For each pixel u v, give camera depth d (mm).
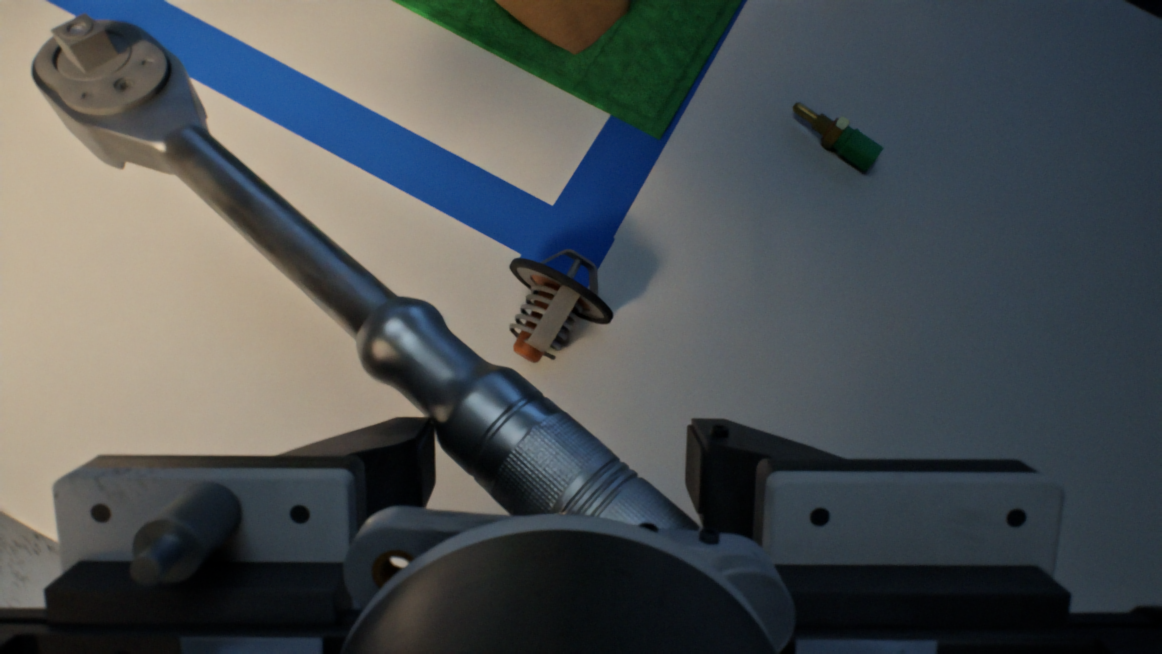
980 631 107
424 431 179
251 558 114
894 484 112
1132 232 521
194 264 374
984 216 500
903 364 432
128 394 340
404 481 165
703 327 417
